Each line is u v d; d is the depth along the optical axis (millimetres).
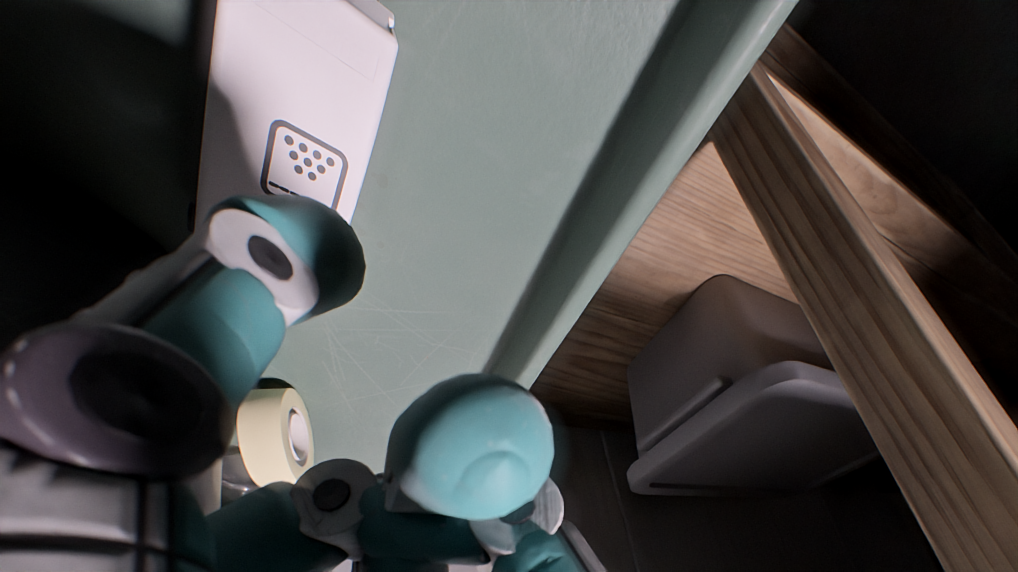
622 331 511
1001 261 1036
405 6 124
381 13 120
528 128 158
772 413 419
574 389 598
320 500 67
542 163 169
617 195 166
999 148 1099
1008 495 159
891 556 1029
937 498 177
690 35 136
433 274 204
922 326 185
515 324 240
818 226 224
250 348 51
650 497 719
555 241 200
